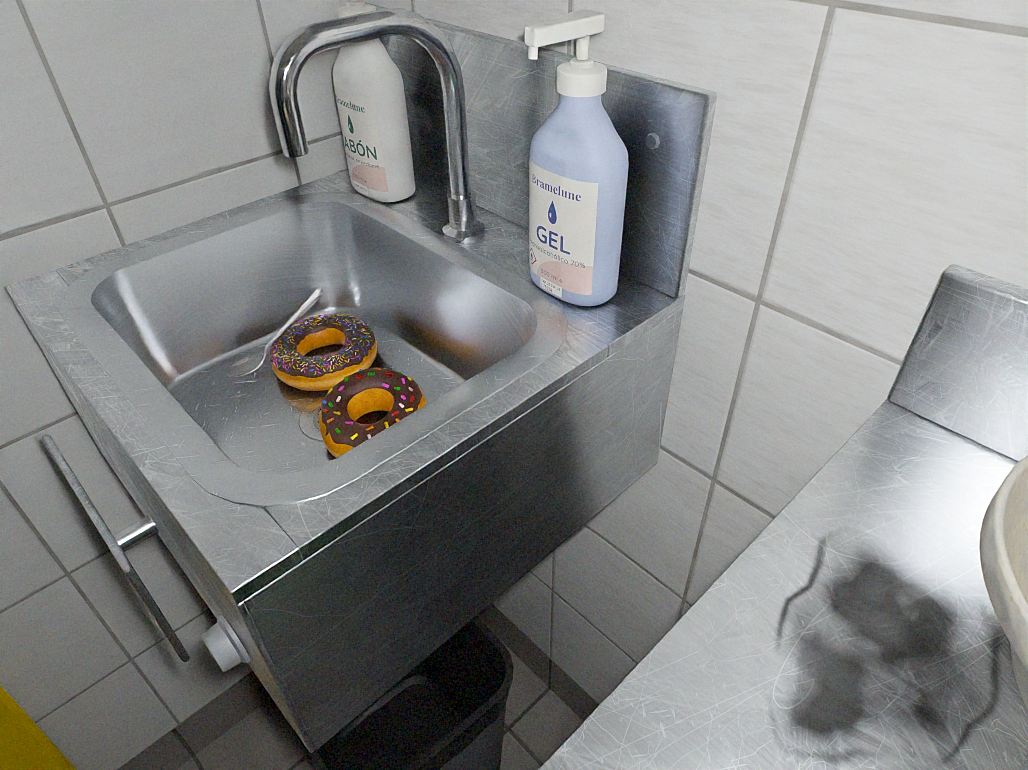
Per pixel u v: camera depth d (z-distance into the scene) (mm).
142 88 637
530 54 426
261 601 374
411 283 673
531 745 1135
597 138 471
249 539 380
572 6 517
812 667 319
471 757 912
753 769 286
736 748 292
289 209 694
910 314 438
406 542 444
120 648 921
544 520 571
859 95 400
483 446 456
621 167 482
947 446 426
